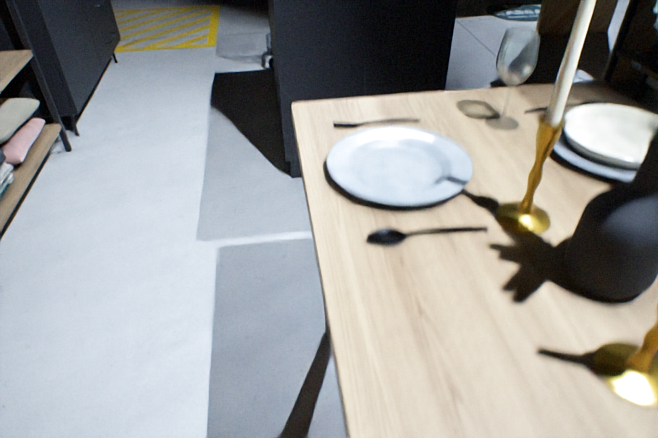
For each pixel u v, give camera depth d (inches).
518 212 31.83
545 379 22.93
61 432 52.59
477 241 30.53
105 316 65.00
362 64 77.68
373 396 22.38
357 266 28.96
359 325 25.56
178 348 60.84
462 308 26.35
